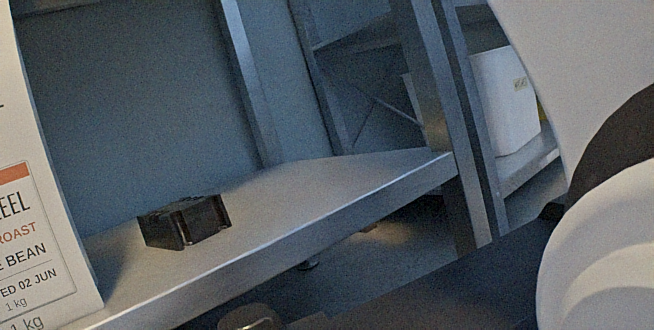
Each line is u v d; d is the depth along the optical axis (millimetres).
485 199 802
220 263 370
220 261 376
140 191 848
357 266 934
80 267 318
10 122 290
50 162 372
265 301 886
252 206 582
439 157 540
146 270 412
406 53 560
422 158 562
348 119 1179
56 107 753
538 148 961
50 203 309
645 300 70
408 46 554
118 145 825
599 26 113
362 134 1205
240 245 410
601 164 107
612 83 115
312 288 887
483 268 355
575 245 97
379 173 550
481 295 314
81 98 783
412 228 1064
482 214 585
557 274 107
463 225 580
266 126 953
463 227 581
